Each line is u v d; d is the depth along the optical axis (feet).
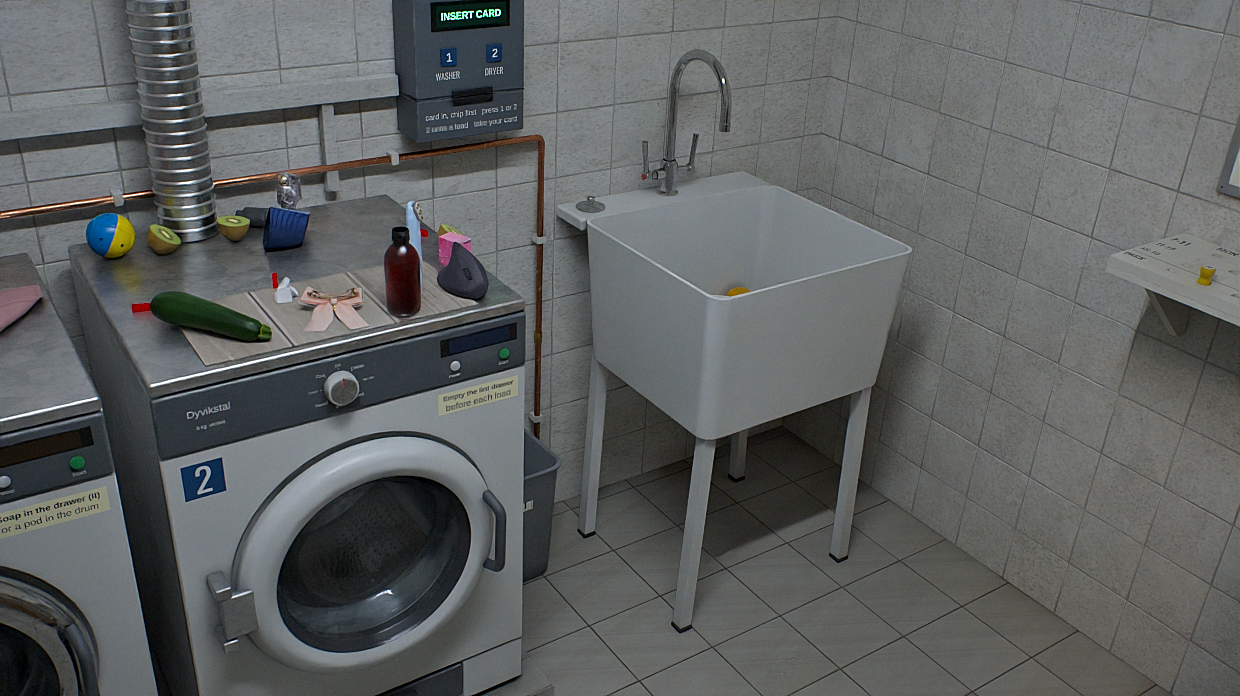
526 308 8.674
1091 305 7.857
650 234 8.506
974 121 8.341
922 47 8.593
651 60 8.379
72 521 5.075
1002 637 8.485
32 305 5.596
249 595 5.612
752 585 8.889
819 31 9.221
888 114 9.037
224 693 5.965
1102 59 7.374
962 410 9.075
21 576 5.074
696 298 7.138
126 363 5.405
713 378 7.313
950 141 8.569
